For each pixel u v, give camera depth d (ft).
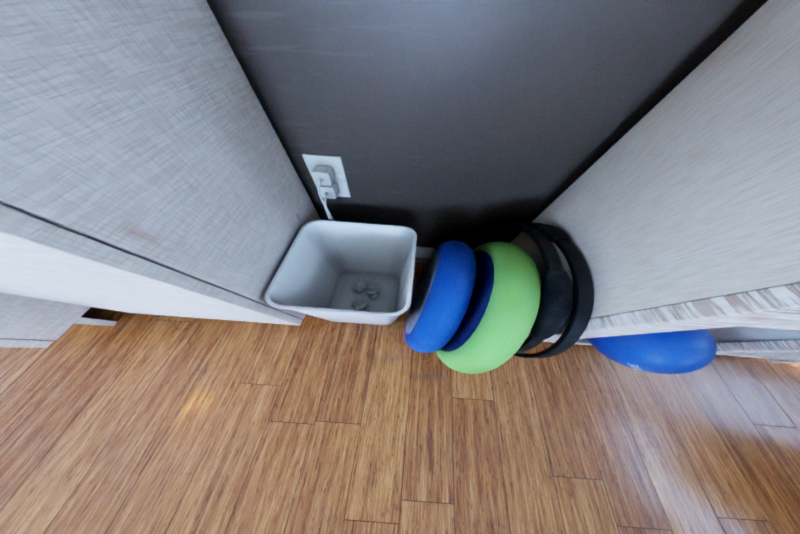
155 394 1.596
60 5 0.430
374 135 1.143
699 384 1.785
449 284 1.121
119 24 0.514
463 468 1.424
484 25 0.740
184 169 0.701
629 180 0.922
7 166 0.396
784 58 0.560
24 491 1.287
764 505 1.378
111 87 0.514
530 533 1.269
